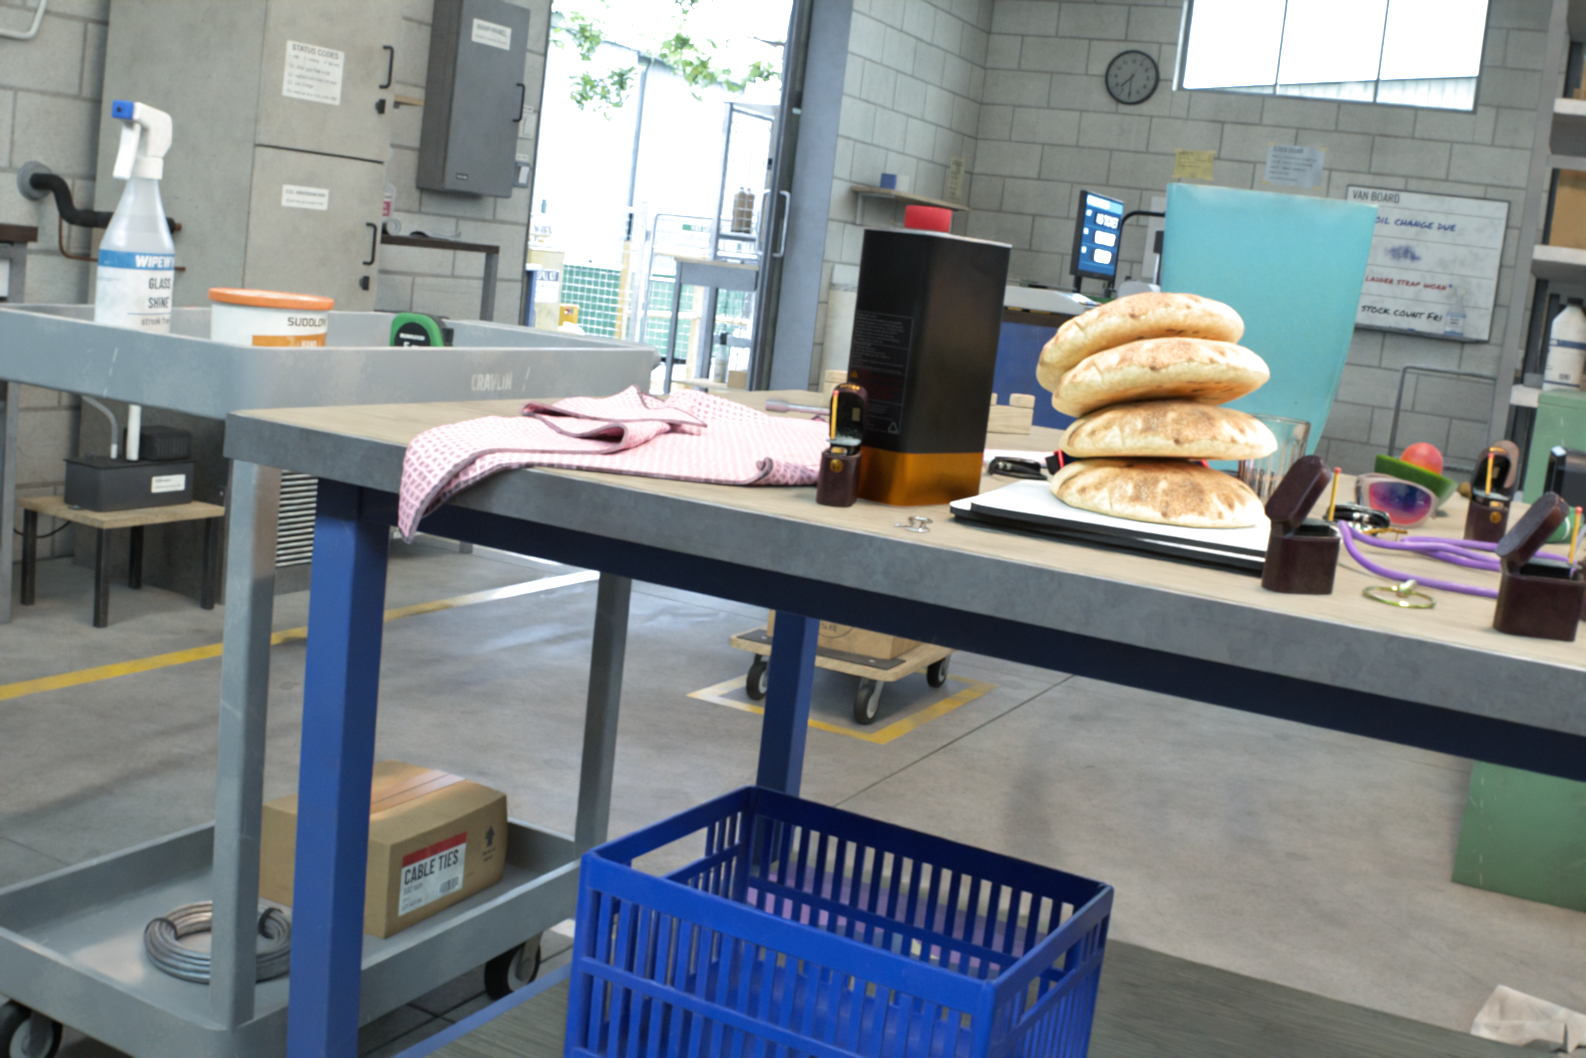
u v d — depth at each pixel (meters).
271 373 1.446
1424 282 8.462
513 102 5.516
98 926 1.839
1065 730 3.777
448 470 1.179
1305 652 0.940
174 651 3.552
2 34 3.837
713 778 3.138
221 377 1.445
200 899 1.954
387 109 4.216
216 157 3.906
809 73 7.970
